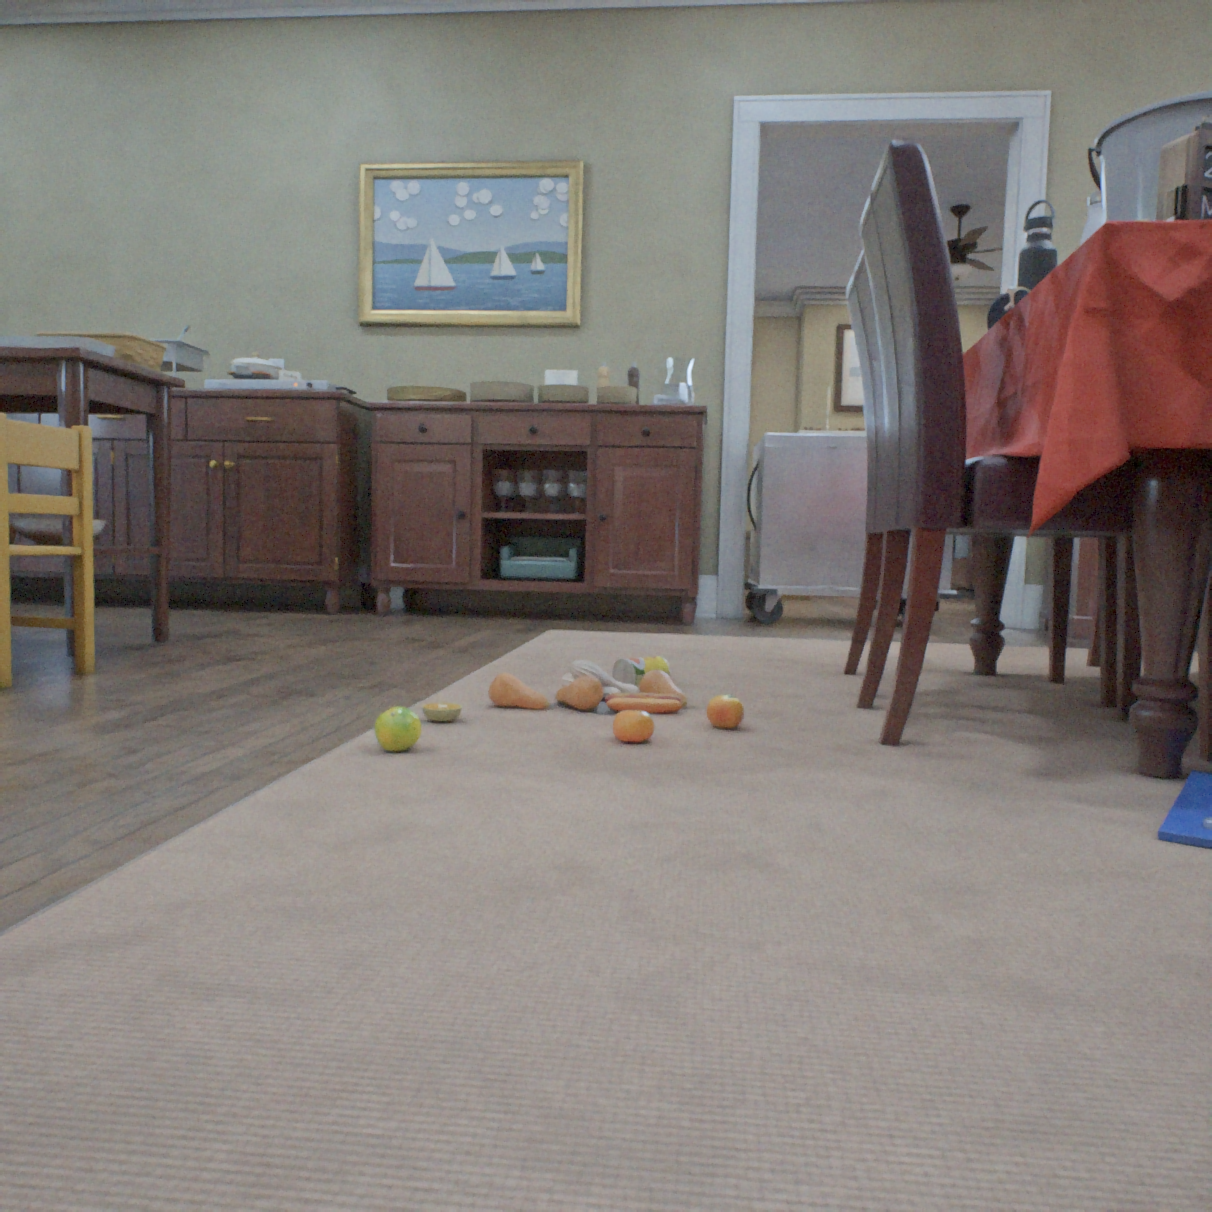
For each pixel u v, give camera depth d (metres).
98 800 1.211
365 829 1.101
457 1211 0.483
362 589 4.432
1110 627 2.090
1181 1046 0.662
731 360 4.266
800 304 9.543
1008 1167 0.528
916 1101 0.589
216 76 4.421
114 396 2.656
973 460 1.615
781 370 9.912
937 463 1.595
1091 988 0.747
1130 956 0.808
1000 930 0.856
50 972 0.729
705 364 4.295
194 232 4.481
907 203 1.574
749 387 4.279
